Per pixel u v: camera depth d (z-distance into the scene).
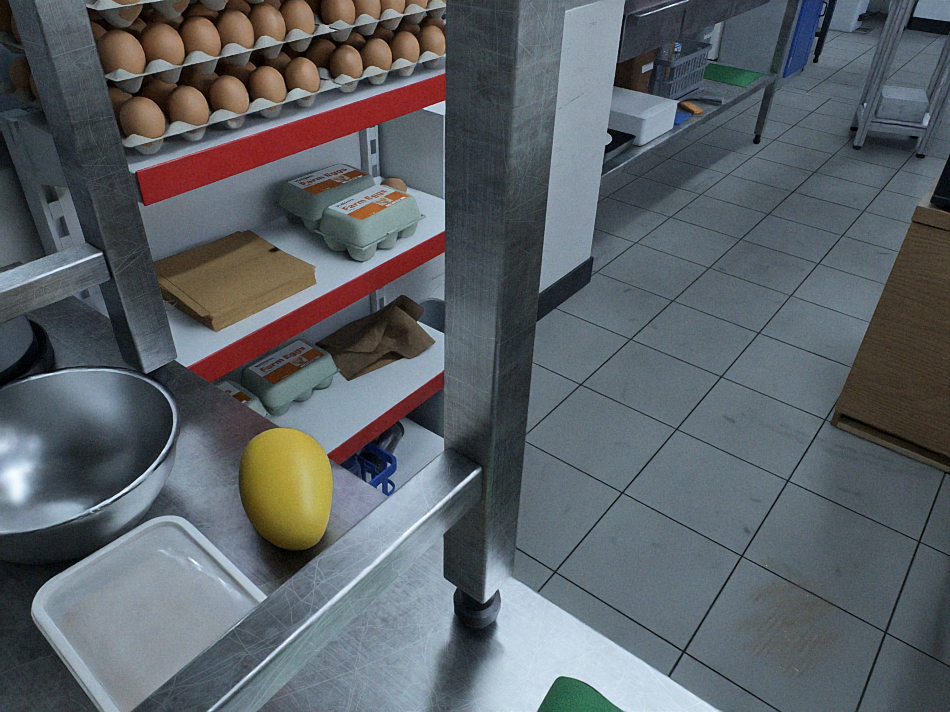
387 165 1.453
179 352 0.971
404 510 0.434
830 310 2.516
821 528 1.735
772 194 3.287
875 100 3.617
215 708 0.338
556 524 1.719
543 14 0.324
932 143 3.870
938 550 1.695
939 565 1.660
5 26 0.857
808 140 3.859
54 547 0.570
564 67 1.969
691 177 3.417
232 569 0.562
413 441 1.725
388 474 1.448
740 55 4.649
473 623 0.574
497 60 0.325
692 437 1.976
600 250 2.815
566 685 0.539
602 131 2.279
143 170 0.794
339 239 1.167
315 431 1.300
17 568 0.622
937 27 5.884
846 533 1.726
